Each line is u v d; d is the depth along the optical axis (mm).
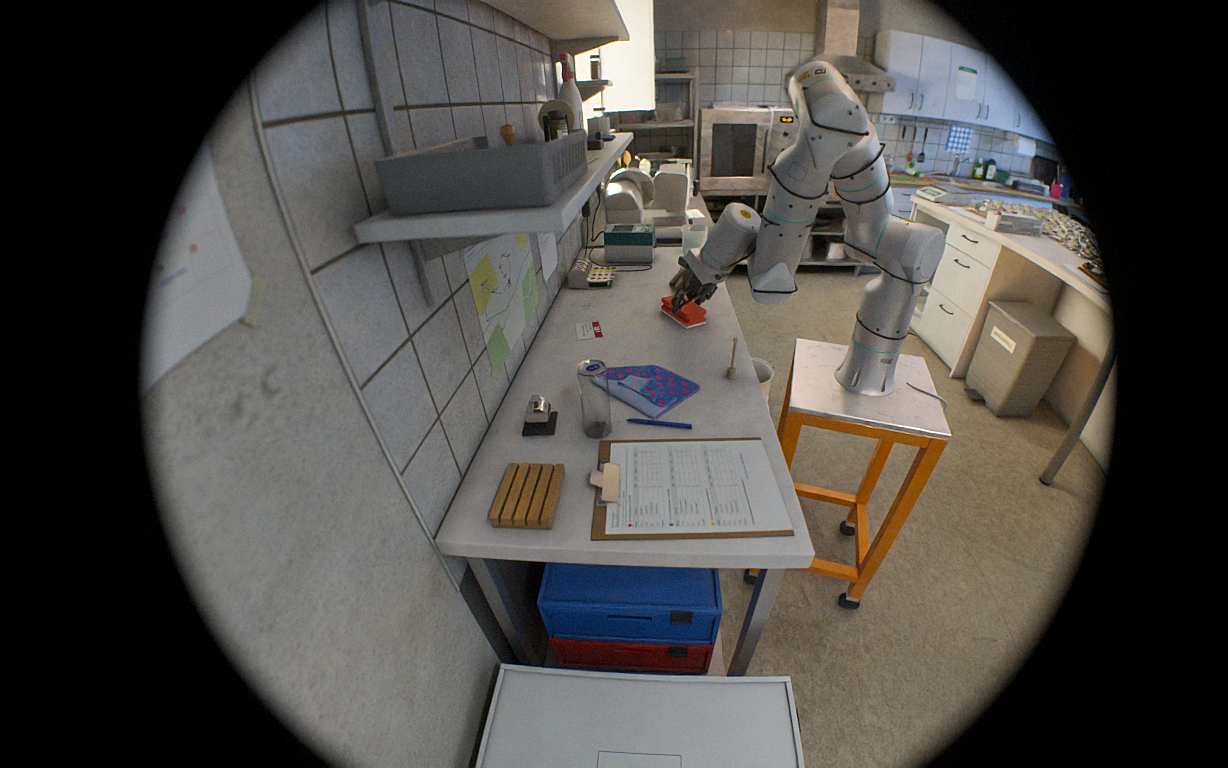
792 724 722
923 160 3787
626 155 2809
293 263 388
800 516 677
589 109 2581
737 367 1054
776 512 682
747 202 3846
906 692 1138
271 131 339
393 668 534
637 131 3949
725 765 678
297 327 398
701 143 3337
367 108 478
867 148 725
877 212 836
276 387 372
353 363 482
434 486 671
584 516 696
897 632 1301
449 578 715
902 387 1075
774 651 1294
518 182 440
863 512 1484
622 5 2250
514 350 1053
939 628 1291
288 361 387
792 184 746
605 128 1473
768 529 656
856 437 2114
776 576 697
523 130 1085
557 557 660
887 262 902
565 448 833
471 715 764
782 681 790
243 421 334
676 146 3948
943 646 1237
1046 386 2022
